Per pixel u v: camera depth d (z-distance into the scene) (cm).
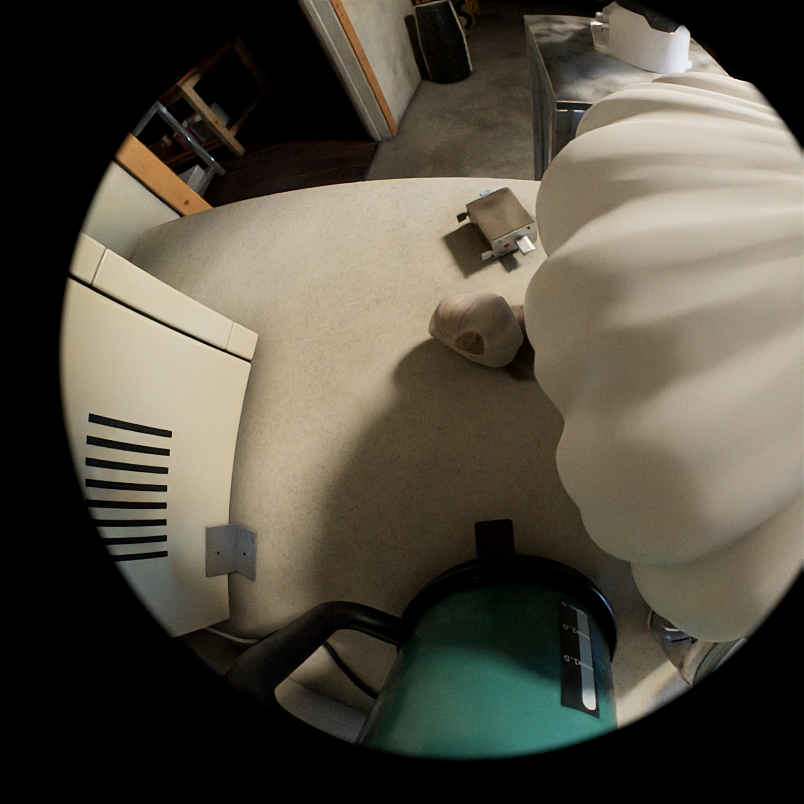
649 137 9.0
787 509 5.7
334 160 164.3
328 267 34.9
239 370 30.3
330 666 24.2
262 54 245.3
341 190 37.7
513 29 183.6
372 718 9.3
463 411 28.9
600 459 9.1
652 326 8.1
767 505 5.9
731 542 6.7
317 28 86.9
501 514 26.3
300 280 35.2
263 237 38.3
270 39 225.7
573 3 195.3
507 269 31.3
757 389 6.3
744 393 6.5
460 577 23.7
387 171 153.9
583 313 9.6
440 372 30.0
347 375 31.4
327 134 173.8
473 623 16.3
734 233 6.8
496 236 29.0
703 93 8.8
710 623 6.7
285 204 39.1
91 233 36.2
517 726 7.4
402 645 18.1
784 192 5.9
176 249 43.1
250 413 32.4
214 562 25.0
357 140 165.7
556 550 24.8
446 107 161.5
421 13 118.8
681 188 8.2
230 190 180.1
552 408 27.7
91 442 13.5
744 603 5.9
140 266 45.5
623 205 9.6
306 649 13.2
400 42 136.3
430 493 27.7
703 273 7.4
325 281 34.5
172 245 43.8
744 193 6.8
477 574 23.8
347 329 32.6
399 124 163.4
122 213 43.1
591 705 8.9
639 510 8.1
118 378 16.4
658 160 8.7
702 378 7.4
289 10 190.0
